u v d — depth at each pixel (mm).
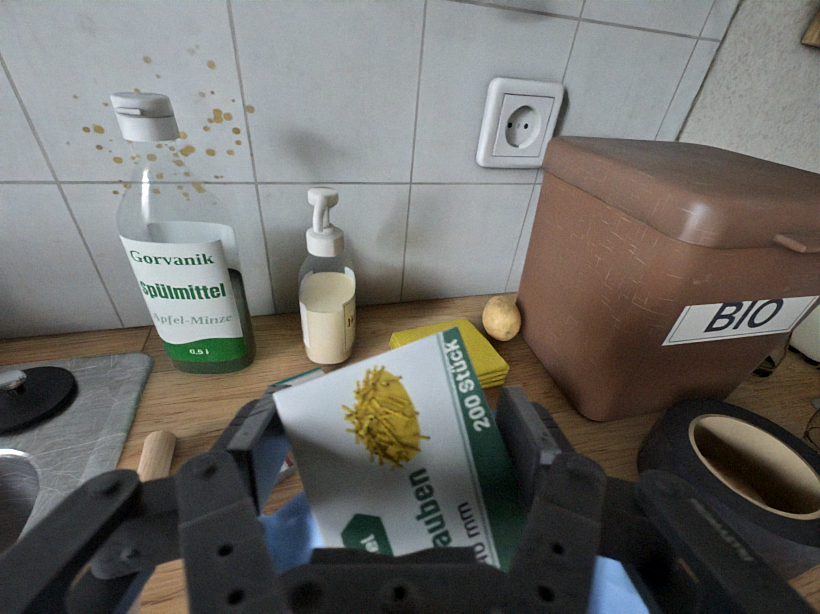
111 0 252
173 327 307
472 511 108
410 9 302
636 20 357
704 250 228
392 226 408
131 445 281
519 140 392
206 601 54
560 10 333
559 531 67
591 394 325
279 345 387
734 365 328
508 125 379
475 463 110
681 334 275
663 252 241
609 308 292
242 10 273
